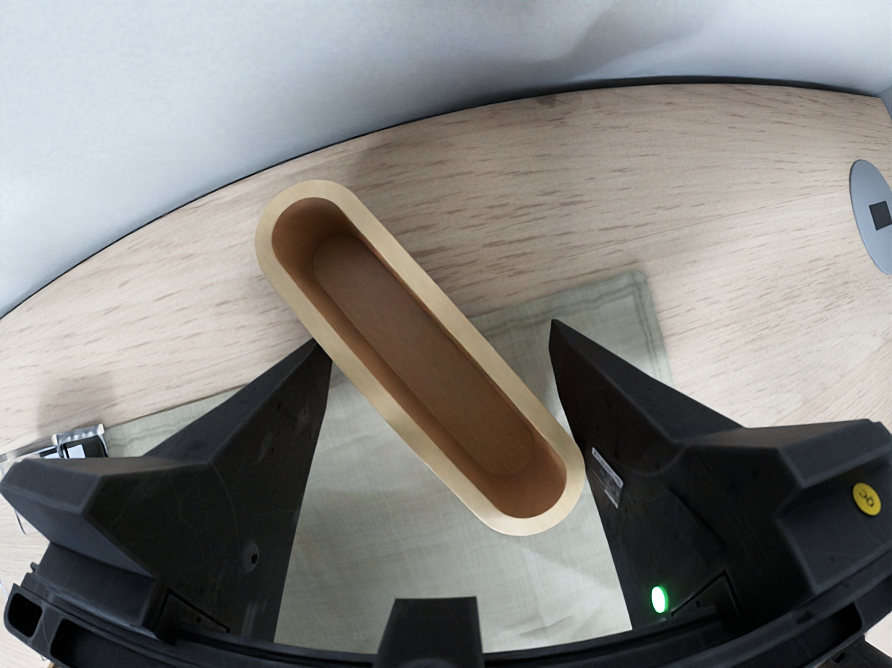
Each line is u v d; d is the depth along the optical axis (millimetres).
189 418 126
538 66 123
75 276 128
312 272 121
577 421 90
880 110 144
